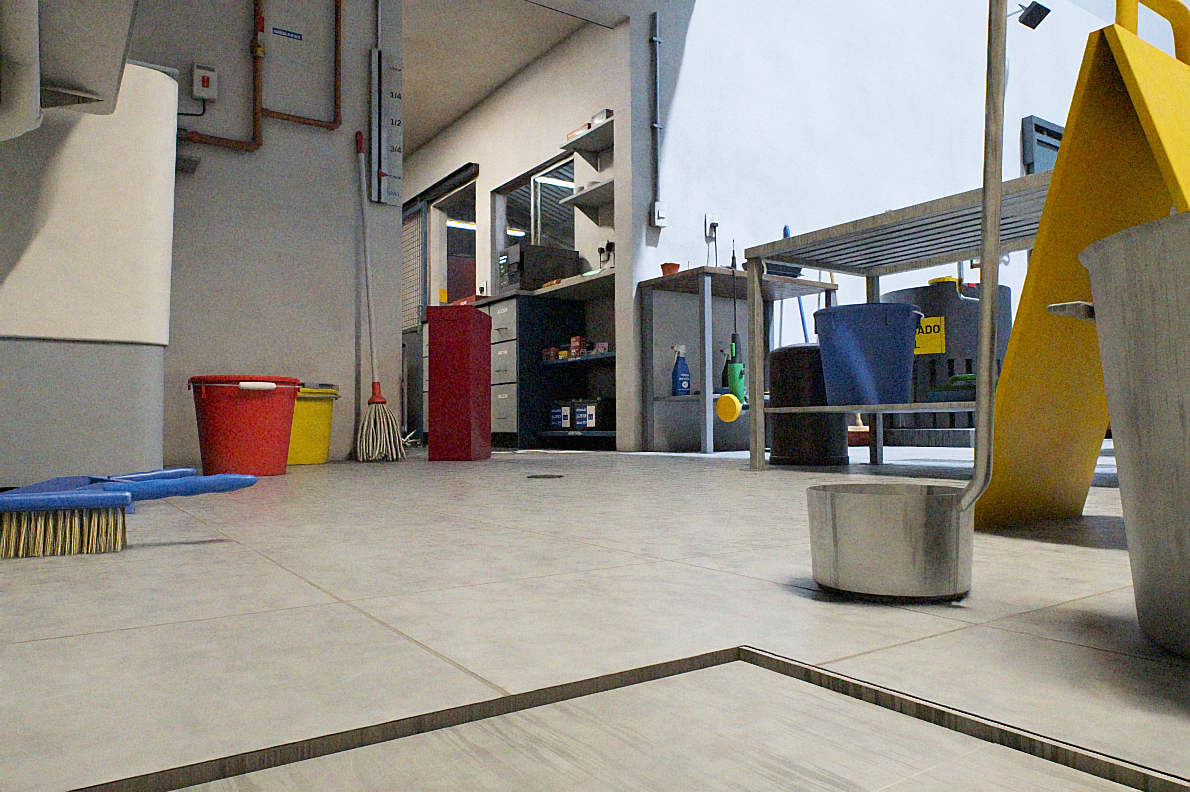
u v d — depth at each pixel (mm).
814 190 4854
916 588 557
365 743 336
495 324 5113
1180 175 783
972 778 297
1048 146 6344
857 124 5102
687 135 4304
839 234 2005
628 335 4088
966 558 571
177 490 862
